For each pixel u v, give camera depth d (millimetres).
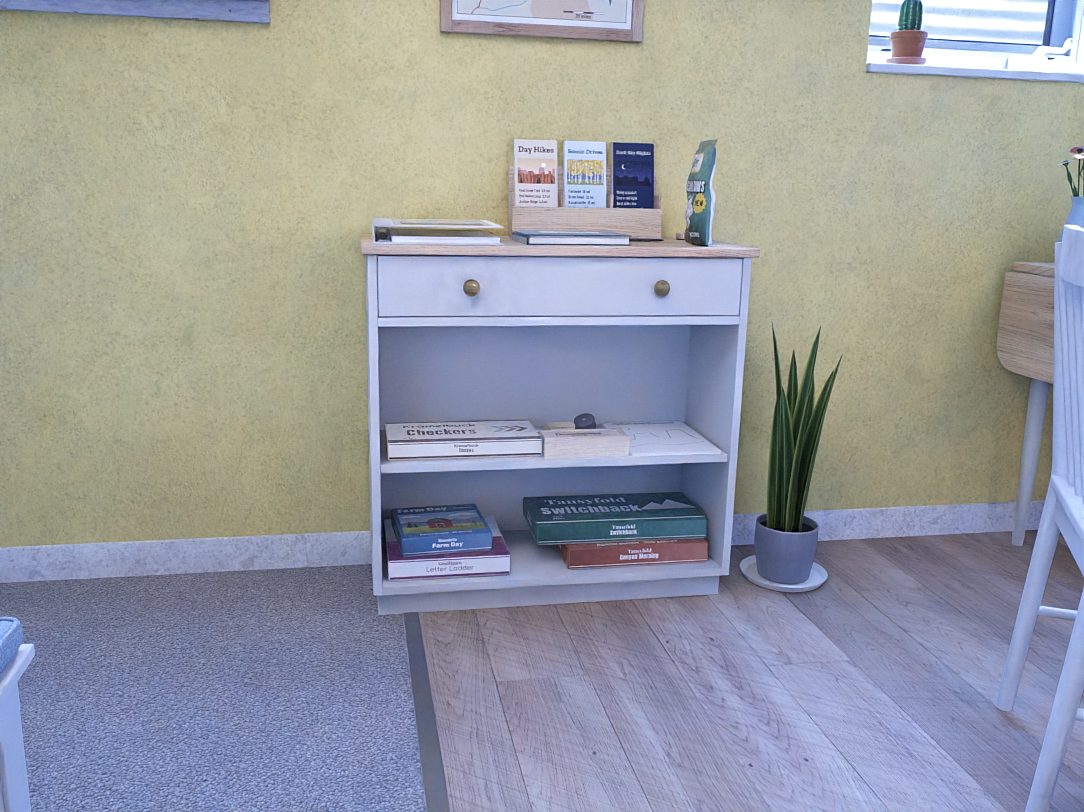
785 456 2261
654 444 2195
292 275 2196
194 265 2151
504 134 2214
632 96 2249
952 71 2367
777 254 2406
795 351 2476
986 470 2667
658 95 2260
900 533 2650
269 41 2076
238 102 2092
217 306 2181
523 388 2331
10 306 2099
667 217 2331
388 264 1906
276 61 2087
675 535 2226
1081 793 1542
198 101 2076
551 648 1974
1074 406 1532
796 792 1526
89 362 2156
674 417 2423
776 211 2380
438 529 2143
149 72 2045
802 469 2306
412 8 2115
